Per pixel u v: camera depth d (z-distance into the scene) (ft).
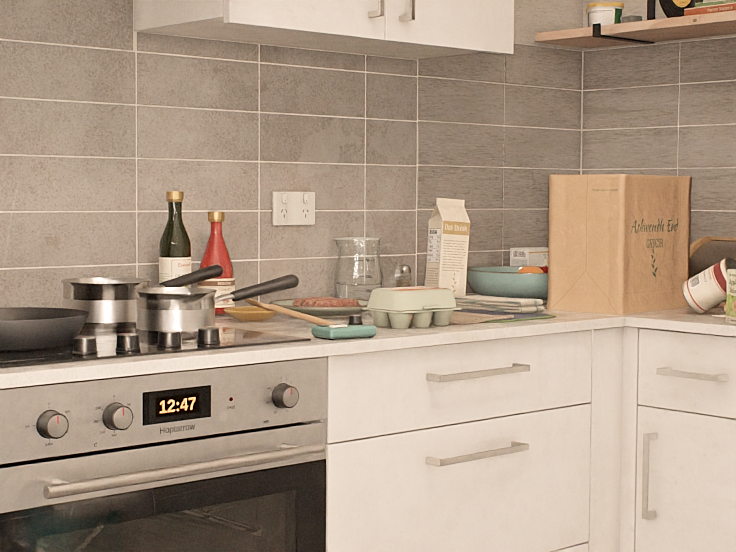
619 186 9.003
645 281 9.291
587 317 8.802
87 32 8.329
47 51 8.152
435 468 7.826
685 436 8.632
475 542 8.089
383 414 7.523
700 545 8.576
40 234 8.177
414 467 7.708
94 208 8.422
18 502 6.025
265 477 6.974
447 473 7.896
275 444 7.009
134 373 6.328
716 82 10.598
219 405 6.744
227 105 9.077
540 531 8.496
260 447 6.942
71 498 6.206
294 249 9.528
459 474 7.966
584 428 8.748
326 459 7.271
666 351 8.720
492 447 8.152
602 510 8.918
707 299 9.007
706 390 8.501
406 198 10.248
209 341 6.934
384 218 10.103
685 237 9.665
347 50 9.641
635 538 8.979
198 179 8.945
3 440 5.953
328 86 9.671
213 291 7.356
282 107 9.396
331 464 7.278
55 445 6.130
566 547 8.712
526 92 11.120
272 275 9.406
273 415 6.982
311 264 9.641
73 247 8.334
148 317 7.253
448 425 7.910
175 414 6.562
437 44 8.959
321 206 9.680
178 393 6.570
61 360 6.250
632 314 9.047
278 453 6.789
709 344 8.473
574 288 9.297
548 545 8.556
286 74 9.406
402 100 10.171
